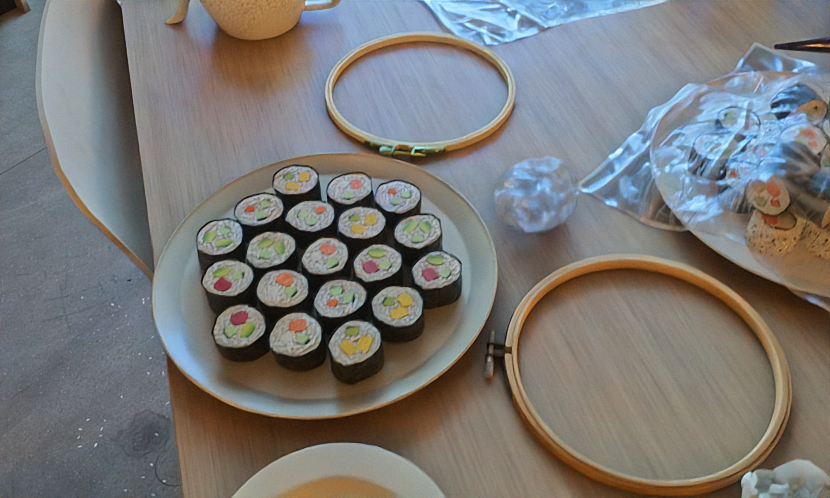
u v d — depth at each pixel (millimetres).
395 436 588
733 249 683
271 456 580
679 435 582
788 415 579
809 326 642
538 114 827
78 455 1419
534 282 680
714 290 660
